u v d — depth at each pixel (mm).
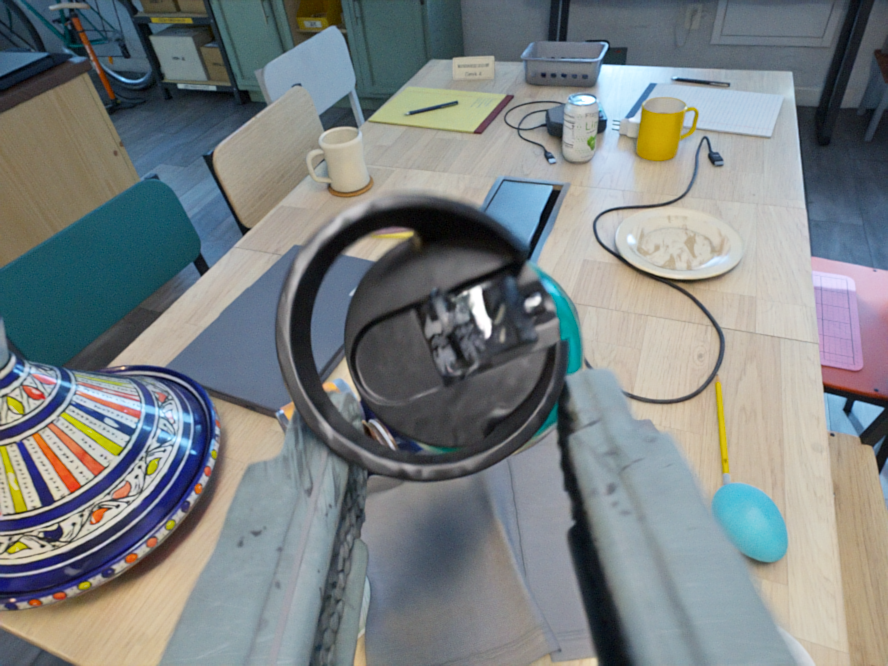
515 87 1495
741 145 1169
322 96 1817
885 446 1114
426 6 2801
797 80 2853
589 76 1425
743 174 1088
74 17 3405
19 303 988
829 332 1168
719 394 711
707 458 656
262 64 3333
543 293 131
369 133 1371
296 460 98
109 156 2159
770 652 62
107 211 1096
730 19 2768
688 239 948
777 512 549
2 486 534
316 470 97
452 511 633
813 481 624
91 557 552
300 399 99
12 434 530
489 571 581
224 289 973
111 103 3721
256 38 3234
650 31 2937
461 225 120
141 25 3505
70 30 3900
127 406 607
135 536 569
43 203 1964
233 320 874
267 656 68
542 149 1234
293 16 3192
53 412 547
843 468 951
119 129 3500
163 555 630
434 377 129
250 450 723
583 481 91
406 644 540
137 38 4102
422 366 129
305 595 76
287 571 79
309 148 1527
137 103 3757
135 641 566
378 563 598
